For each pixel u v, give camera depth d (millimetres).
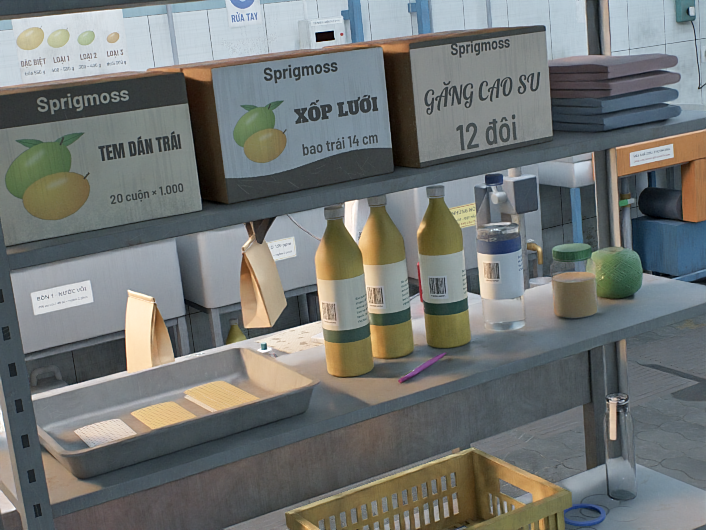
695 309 2160
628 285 2235
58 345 3807
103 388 1903
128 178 1594
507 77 1915
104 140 1569
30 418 1520
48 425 1852
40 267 3736
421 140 1832
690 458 3770
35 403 1848
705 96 6037
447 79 1846
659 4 5775
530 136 1963
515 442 4048
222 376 2005
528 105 1951
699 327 5121
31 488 1535
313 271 4272
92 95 1553
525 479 2188
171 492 2088
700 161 5157
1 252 1469
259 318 2515
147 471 1636
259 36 4664
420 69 1813
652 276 2396
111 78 1628
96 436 1783
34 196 1537
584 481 2509
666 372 4597
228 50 4602
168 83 1600
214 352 2005
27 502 1535
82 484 1613
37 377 4387
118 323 3903
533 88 1952
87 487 1601
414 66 1805
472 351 2024
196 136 1723
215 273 4065
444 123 1855
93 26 4304
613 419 2347
